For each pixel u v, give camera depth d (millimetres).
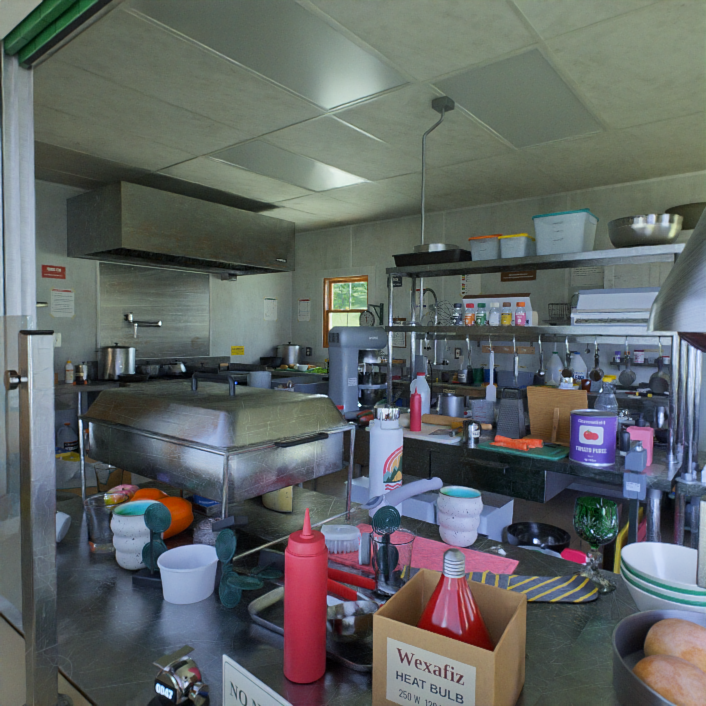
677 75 2492
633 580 773
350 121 3082
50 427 557
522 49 2274
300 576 623
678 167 3850
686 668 547
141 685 619
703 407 3946
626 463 1715
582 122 3066
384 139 3362
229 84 2637
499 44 2243
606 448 1862
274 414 992
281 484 997
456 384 4616
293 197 4843
